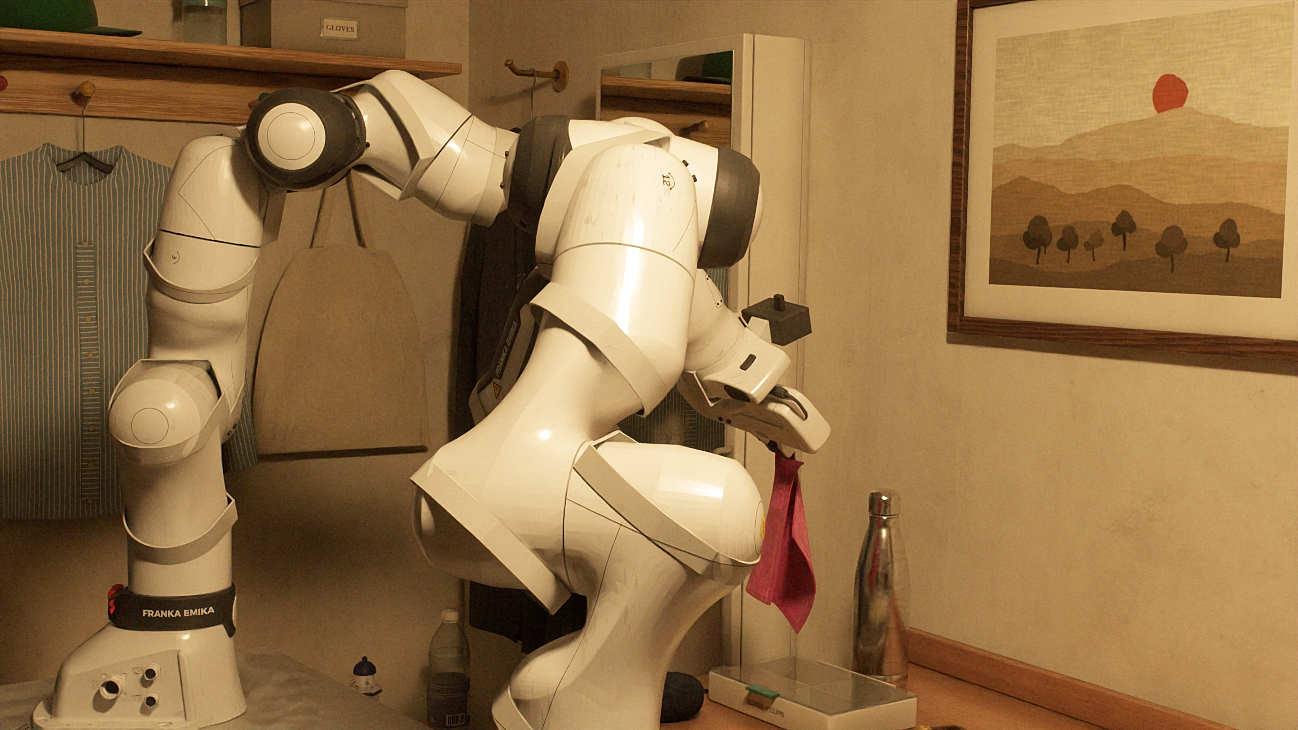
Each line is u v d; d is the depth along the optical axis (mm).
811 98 2382
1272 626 1744
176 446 1655
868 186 2280
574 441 1150
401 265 3263
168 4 2974
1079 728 1905
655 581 1099
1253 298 1737
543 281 1523
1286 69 1695
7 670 2903
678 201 1226
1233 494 1782
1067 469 1983
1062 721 1931
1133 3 1862
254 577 3142
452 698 2988
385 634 3302
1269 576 1746
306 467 3184
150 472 1677
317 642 3223
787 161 2366
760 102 2332
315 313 3098
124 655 1724
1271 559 1743
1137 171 1863
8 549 2889
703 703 1980
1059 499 1995
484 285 3094
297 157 1657
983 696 2031
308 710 1806
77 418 2873
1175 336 1812
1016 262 2025
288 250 3132
